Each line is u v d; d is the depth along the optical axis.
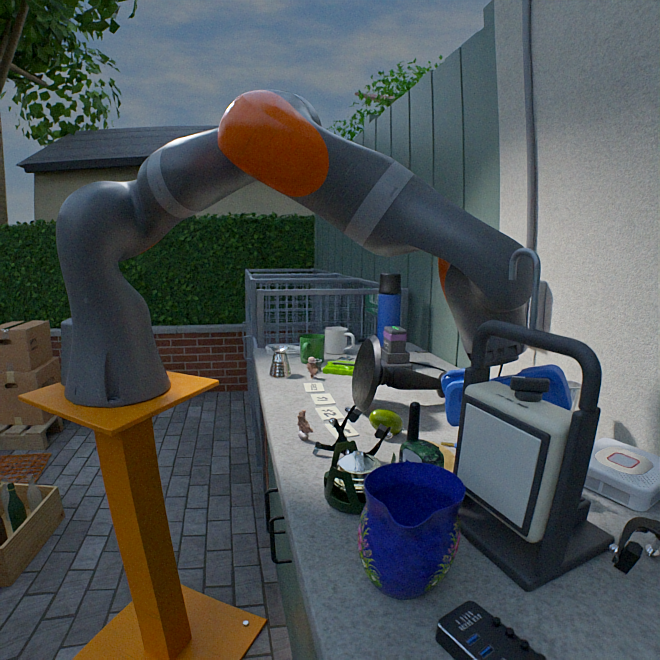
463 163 1.128
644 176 0.549
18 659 0.929
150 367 0.801
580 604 0.321
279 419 0.811
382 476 0.396
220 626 1.059
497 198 0.978
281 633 1.059
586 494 0.501
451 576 0.377
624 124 0.574
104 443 0.820
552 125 0.742
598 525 0.431
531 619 0.310
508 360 0.571
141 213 0.742
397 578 0.324
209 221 3.227
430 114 1.294
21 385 2.089
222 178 0.651
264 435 1.447
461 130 1.114
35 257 2.934
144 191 0.645
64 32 4.352
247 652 0.985
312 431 0.700
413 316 1.538
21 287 2.950
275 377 1.079
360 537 0.355
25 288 2.970
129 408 0.733
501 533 0.419
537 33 0.741
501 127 0.916
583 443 0.319
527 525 0.347
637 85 0.545
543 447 0.334
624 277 0.606
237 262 3.331
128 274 3.155
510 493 0.370
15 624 1.015
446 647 0.284
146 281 3.197
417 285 1.495
